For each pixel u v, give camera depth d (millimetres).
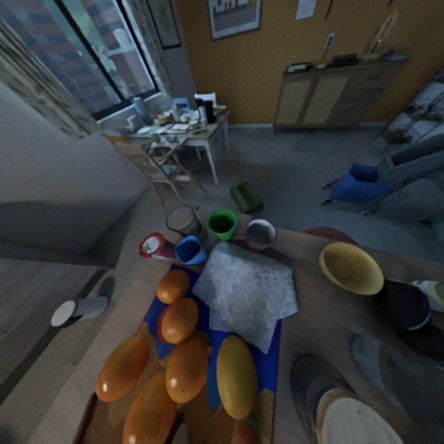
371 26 1496
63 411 220
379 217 1242
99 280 1232
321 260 275
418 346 186
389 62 1447
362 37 1571
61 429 209
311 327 241
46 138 1017
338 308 251
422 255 1010
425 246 1044
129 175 1703
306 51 1787
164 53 1792
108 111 1370
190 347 205
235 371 177
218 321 256
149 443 152
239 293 265
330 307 254
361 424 126
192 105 2601
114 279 1226
